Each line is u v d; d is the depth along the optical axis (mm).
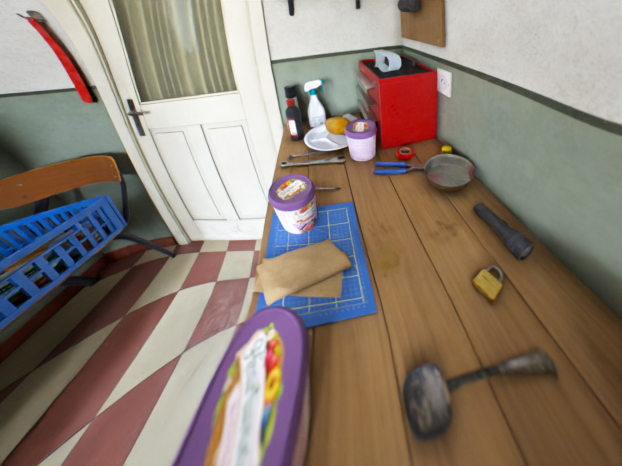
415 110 799
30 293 690
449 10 666
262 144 1116
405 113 794
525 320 268
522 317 270
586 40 270
